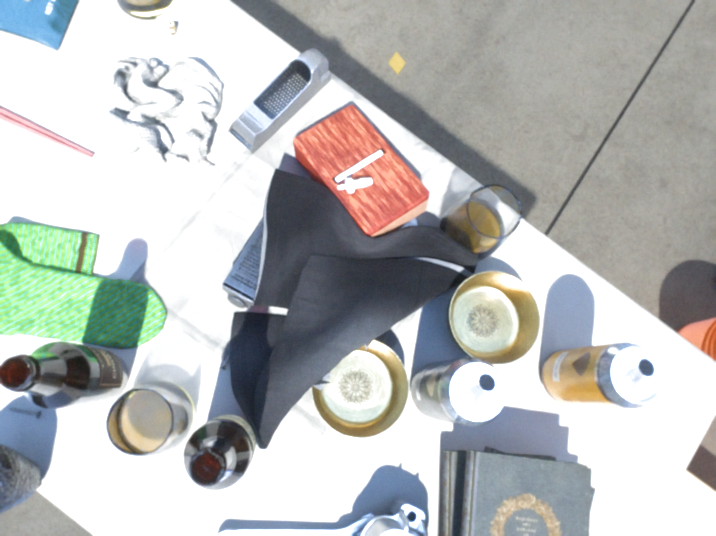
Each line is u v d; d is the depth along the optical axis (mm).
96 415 672
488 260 761
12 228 688
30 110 736
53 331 680
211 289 714
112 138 681
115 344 684
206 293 713
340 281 727
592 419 734
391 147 777
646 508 718
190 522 660
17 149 725
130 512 656
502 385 573
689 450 739
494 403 570
